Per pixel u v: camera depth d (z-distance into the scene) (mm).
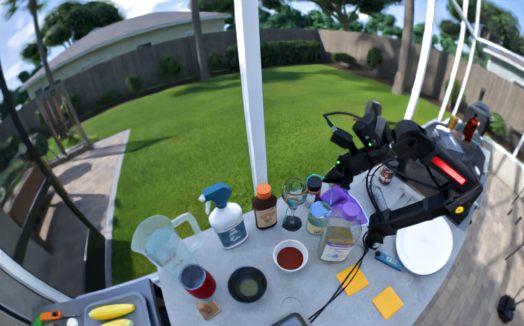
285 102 4065
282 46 7456
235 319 436
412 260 521
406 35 3793
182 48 6321
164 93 5531
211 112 3813
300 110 3688
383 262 535
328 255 517
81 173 2409
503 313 515
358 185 837
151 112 4225
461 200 319
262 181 811
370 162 412
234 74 6771
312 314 442
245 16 409
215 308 443
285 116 3506
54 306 310
